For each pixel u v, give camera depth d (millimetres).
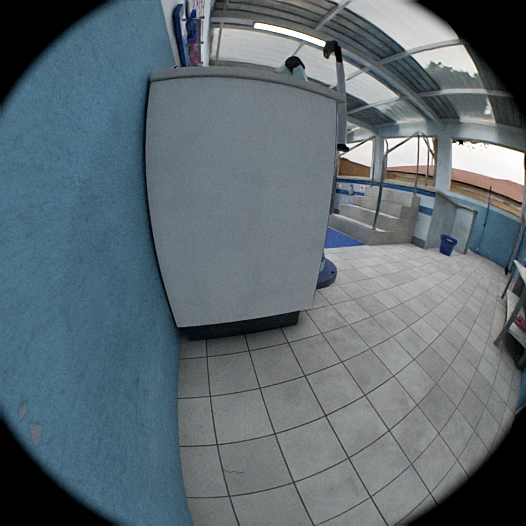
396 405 320
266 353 563
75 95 62
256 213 457
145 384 239
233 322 599
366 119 3941
